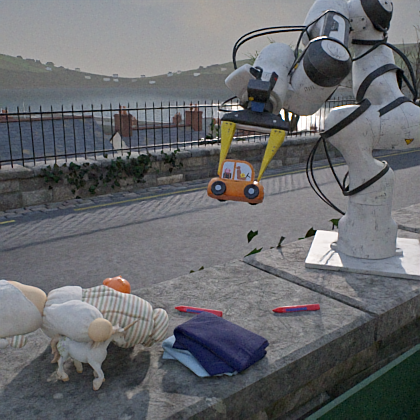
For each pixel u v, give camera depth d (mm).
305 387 916
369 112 1193
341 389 1001
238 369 776
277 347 867
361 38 1311
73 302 730
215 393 741
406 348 1169
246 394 773
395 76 1270
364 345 990
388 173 1222
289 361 835
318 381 939
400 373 992
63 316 713
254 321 958
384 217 1246
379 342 1074
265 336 903
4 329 723
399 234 1510
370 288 1112
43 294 764
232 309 1010
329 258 1260
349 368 1003
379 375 938
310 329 930
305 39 1200
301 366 858
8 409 702
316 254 1289
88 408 705
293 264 1256
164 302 1038
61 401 720
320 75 991
